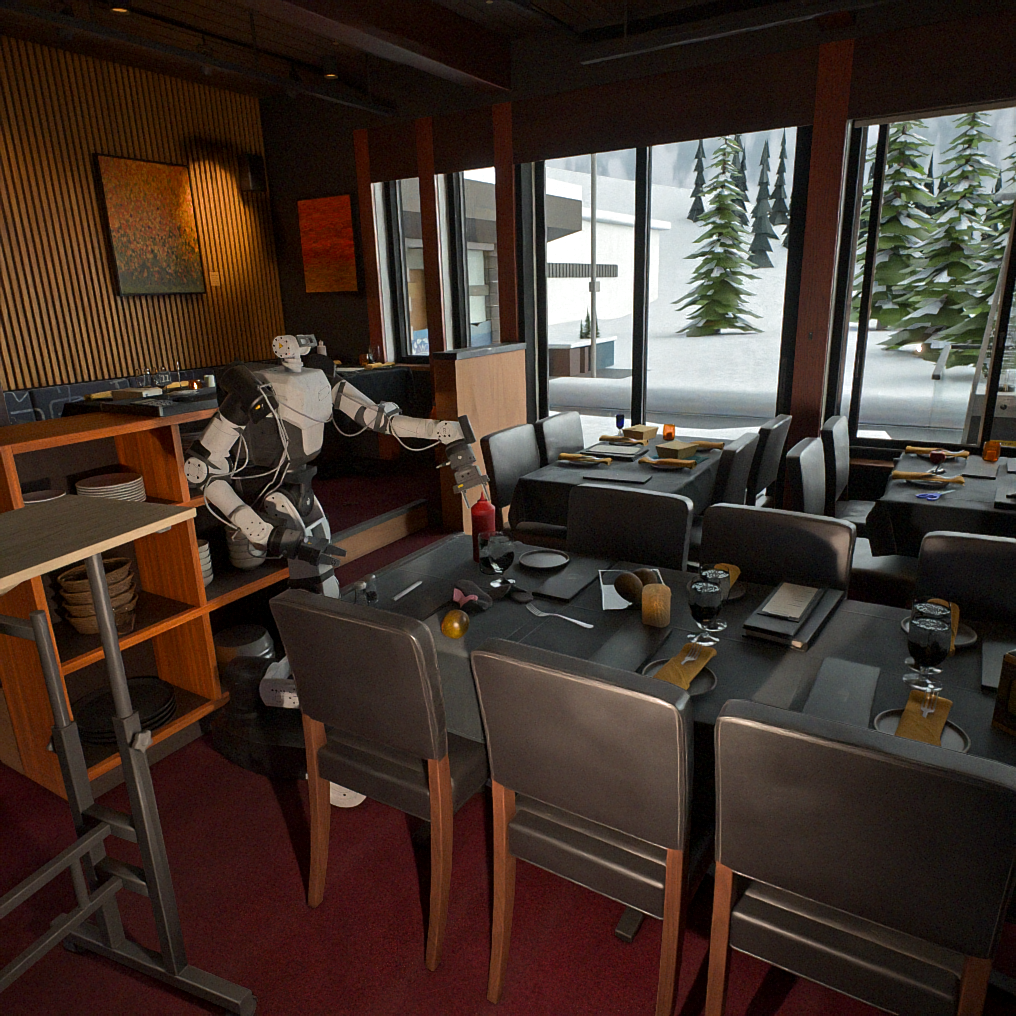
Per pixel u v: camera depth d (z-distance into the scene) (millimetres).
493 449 3619
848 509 3807
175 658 2934
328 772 1946
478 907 2016
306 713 1921
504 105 4602
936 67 3450
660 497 2503
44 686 2359
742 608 2045
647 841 1457
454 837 2277
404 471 5478
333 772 1935
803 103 3767
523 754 1549
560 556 2454
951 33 3390
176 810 2438
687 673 1655
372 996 1770
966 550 2004
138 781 1573
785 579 2130
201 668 2853
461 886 2089
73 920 1587
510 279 4897
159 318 5123
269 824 2359
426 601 2128
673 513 2475
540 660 1421
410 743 1740
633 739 1359
